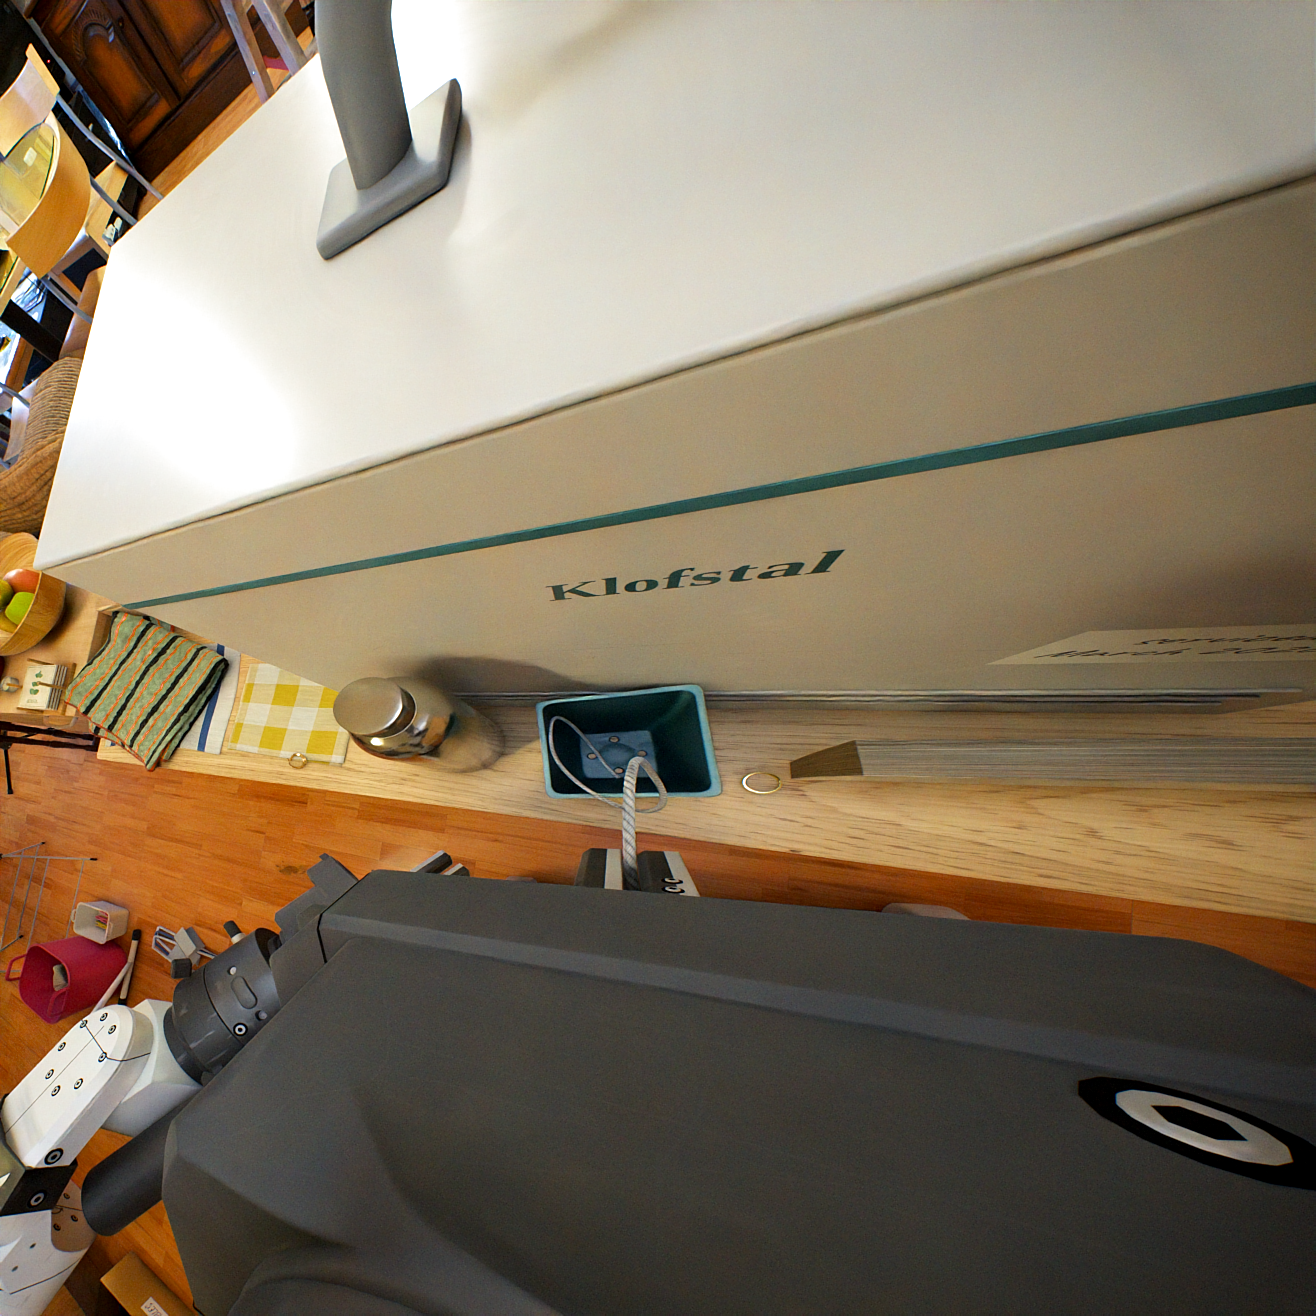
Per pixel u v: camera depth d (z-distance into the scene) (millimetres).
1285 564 112
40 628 735
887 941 51
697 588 156
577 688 315
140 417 174
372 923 72
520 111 103
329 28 94
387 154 111
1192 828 225
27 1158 219
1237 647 155
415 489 119
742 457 97
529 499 119
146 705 664
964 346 71
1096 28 58
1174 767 174
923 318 67
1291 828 212
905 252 64
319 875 310
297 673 366
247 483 133
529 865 1029
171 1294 1338
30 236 1358
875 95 69
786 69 76
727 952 53
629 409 88
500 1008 52
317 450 120
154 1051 262
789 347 74
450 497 121
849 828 286
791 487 104
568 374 87
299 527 145
